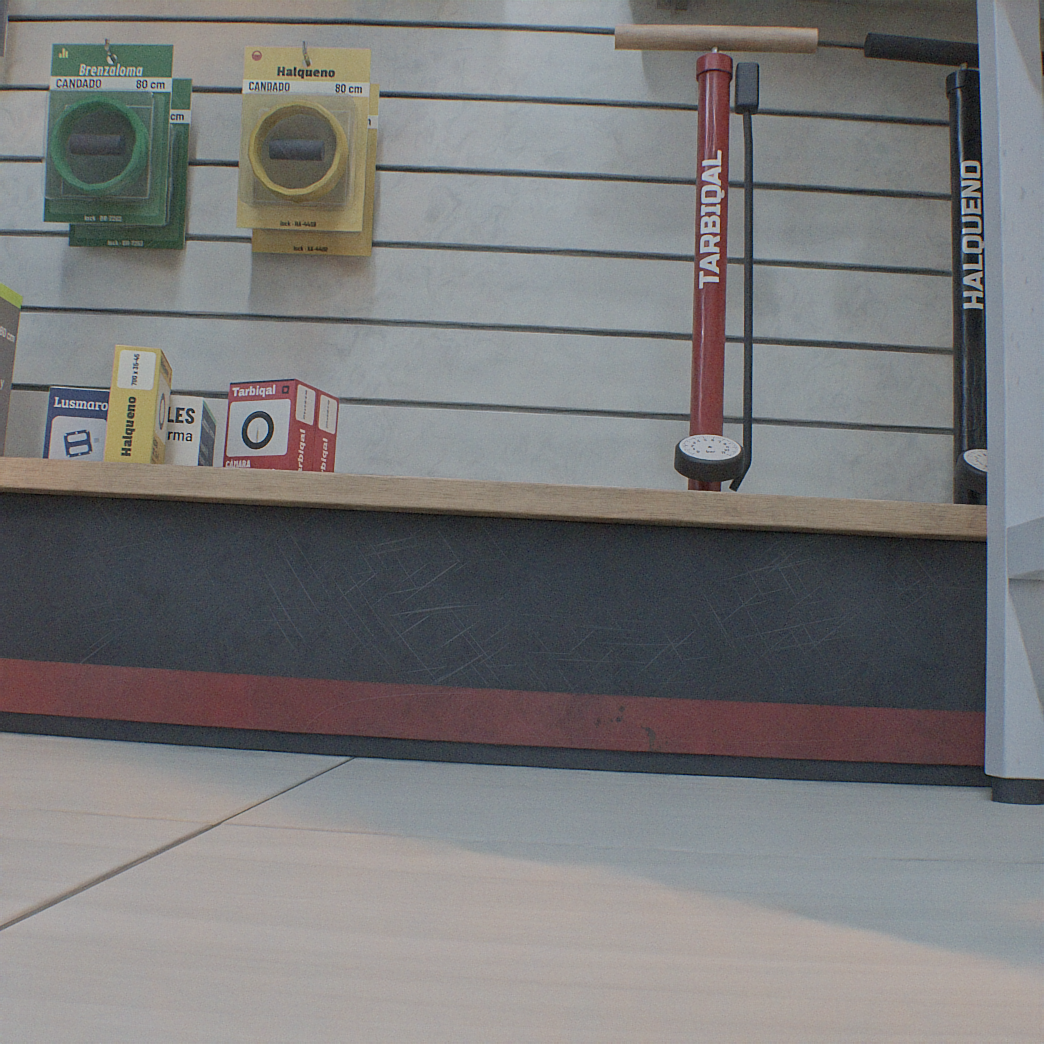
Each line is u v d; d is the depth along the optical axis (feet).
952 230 4.245
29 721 3.608
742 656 3.602
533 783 3.048
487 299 4.750
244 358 4.734
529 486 3.580
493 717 3.580
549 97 4.861
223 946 1.120
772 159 4.810
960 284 4.180
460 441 4.677
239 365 4.731
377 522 3.672
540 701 3.585
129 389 3.680
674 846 1.990
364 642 3.625
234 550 3.668
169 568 3.664
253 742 3.591
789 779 3.558
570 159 4.822
